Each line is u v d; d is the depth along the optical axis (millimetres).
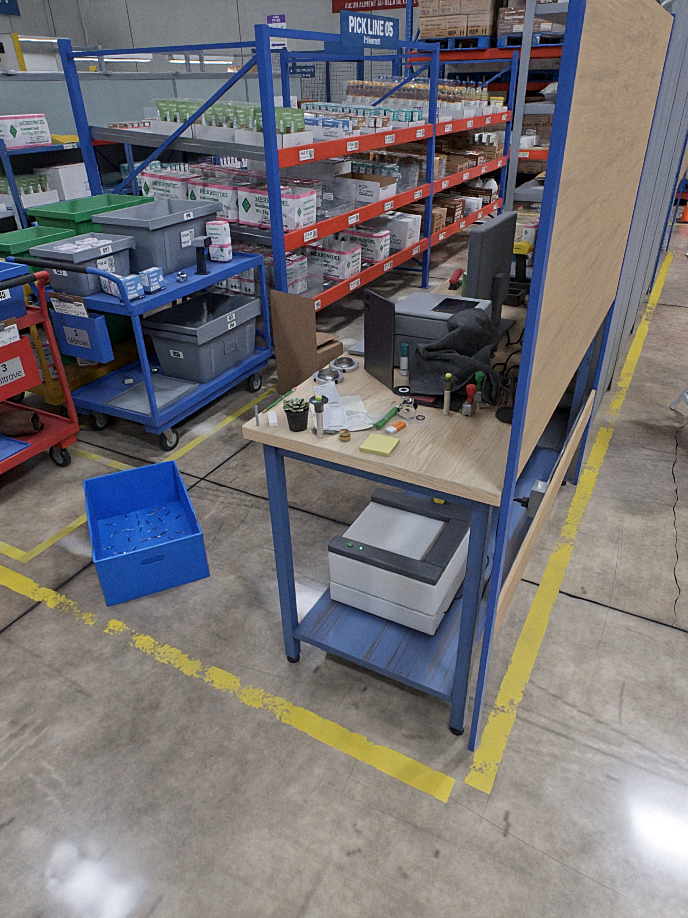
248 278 4087
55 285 3038
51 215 3377
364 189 4656
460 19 8230
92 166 4026
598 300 1973
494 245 1996
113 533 2707
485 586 2153
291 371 3741
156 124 3812
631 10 1269
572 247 1303
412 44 4487
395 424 1582
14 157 4964
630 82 1490
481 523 1429
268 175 3425
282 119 3583
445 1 8194
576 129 1060
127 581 2313
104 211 3450
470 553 1488
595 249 1629
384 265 4921
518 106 2412
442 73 9915
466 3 8099
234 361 3683
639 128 1874
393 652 1919
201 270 3309
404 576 1899
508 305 2433
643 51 1564
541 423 1496
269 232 3673
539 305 1117
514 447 1260
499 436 1541
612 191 1661
